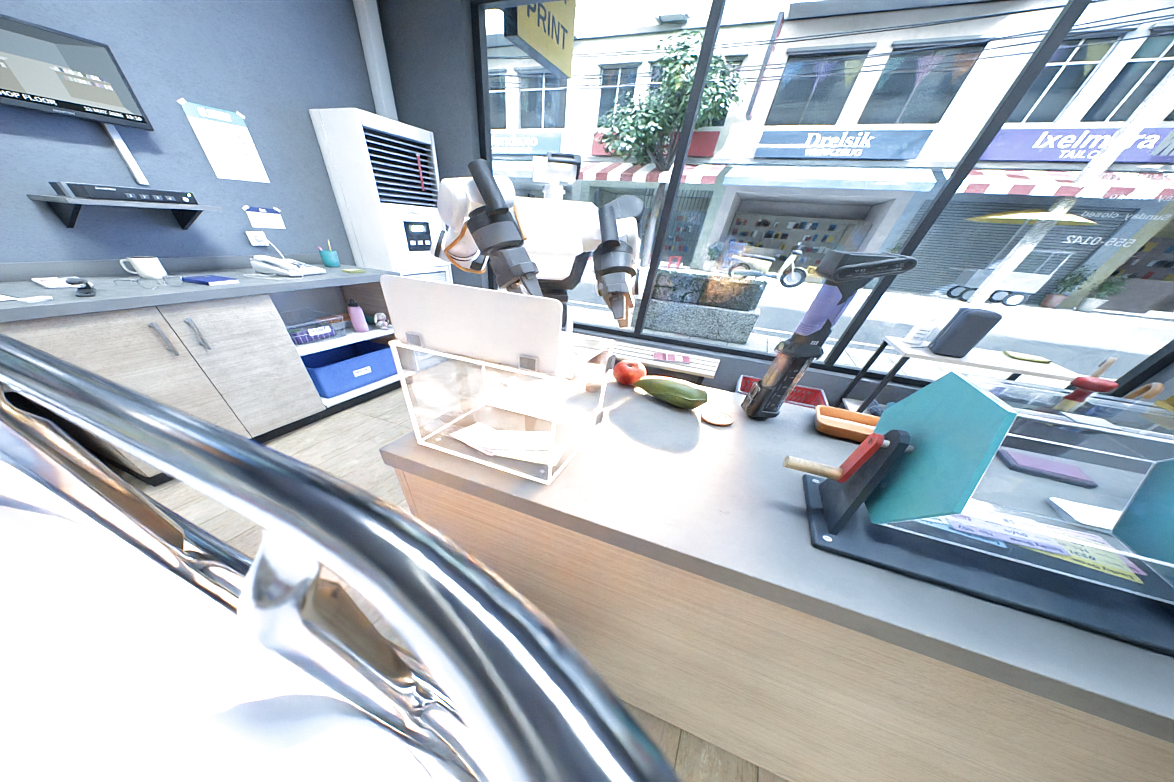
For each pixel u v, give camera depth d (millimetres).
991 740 381
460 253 805
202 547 277
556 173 939
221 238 1617
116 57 1210
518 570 593
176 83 1341
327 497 79
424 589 61
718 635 469
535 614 61
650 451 535
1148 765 316
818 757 586
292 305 1962
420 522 78
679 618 481
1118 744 314
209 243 1588
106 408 106
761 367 2166
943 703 374
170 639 132
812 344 530
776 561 368
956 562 372
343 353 2292
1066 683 282
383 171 1886
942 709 381
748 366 2193
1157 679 288
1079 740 330
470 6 1720
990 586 348
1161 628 320
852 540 390
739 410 682
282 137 1669
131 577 168
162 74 1306
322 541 71
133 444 96
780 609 384
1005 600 336
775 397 610
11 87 1040
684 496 449
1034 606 331
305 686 149
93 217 1293
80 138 1209
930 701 380
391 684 155
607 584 501
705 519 415
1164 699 275
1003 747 380
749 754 708
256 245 1726
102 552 180
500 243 648
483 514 517
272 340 1526
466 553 72
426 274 2344
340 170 1836
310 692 146
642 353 2214
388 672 149
